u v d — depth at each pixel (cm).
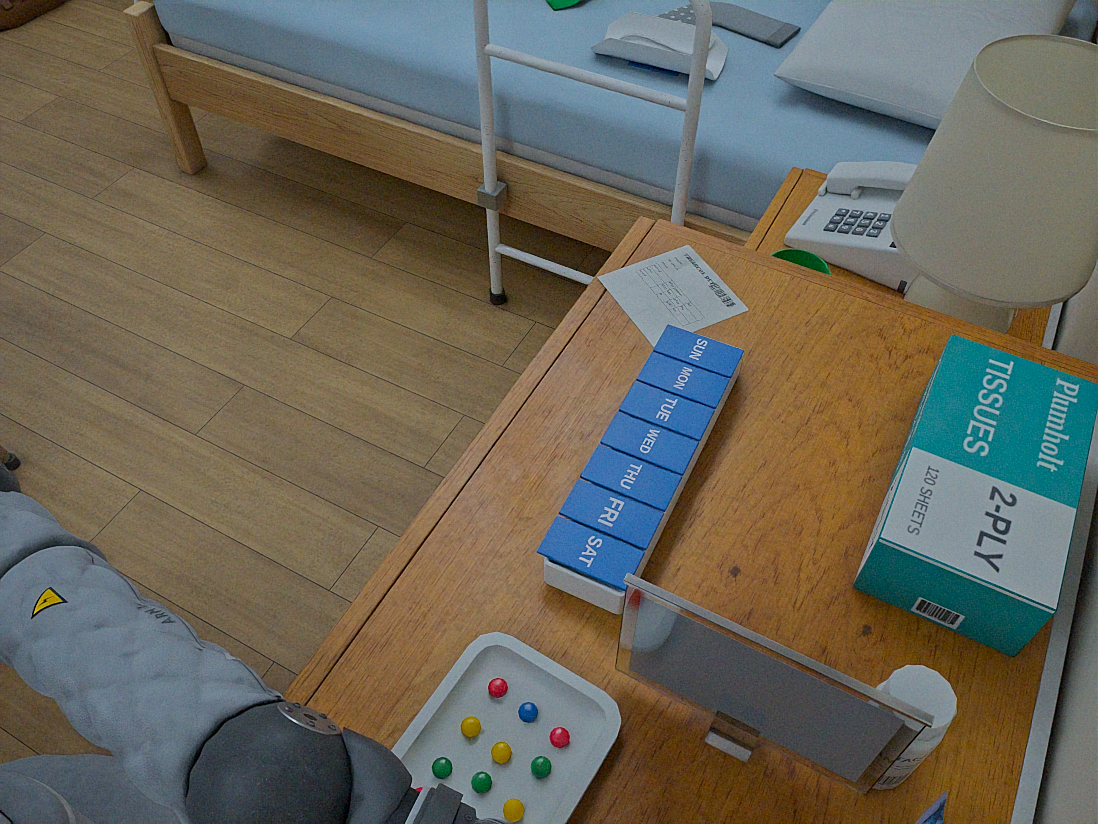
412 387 191.9
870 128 159.7
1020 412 67.3
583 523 65.7
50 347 199.6
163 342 200.4
